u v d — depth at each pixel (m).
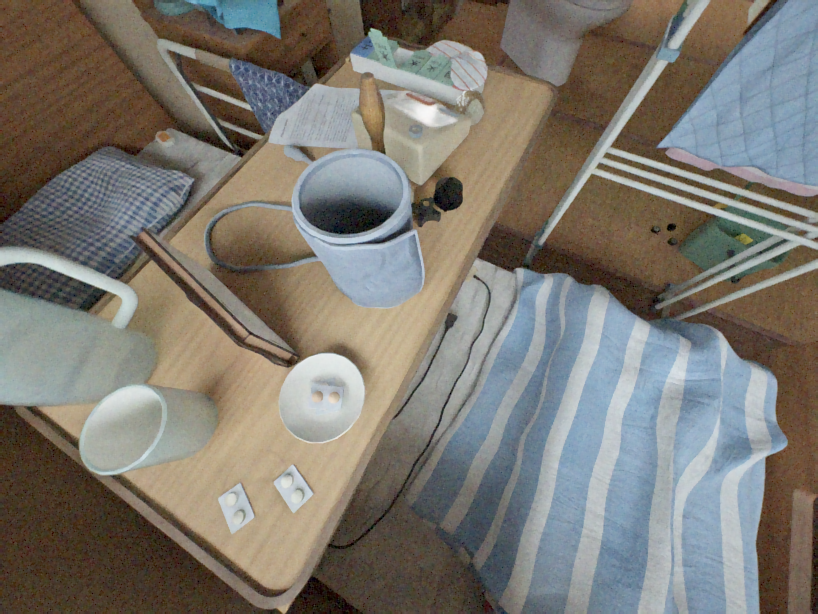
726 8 1.921
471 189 0.412
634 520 0.439
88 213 0.790
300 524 0.267
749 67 0.461
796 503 0.474
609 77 1.676
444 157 0.419
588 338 0.549
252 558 0.259
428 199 0.376
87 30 0.788
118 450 0.244
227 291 0.326
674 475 0.432
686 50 1.757
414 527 0.565
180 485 0.281
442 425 0.633
